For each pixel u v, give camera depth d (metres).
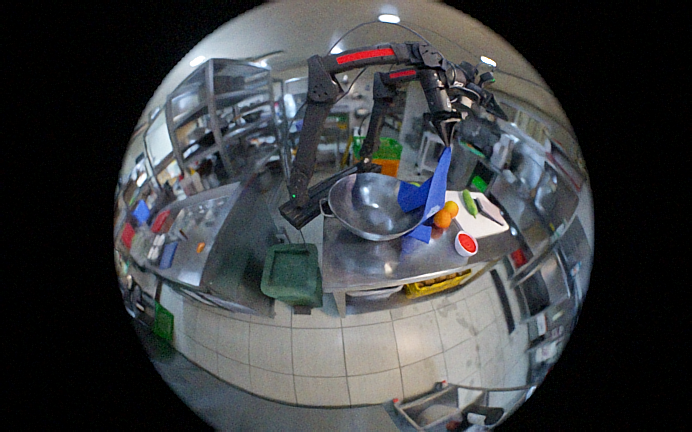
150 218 0.612
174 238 0.387
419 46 0.119
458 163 2.018
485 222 0.546
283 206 0.505
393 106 4.641
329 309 1.076
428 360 0.780
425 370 0.724
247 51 0.575
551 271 0.460
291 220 0.469
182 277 0.298
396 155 1.687
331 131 1.683
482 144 1.819
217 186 0.698
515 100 0.619
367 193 0.546
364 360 0.820
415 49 0.127
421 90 2.707
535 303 0.679
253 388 0.511
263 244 0.918
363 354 0.852
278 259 0.847
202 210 0.642
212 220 0.593
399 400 0.567
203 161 0.987
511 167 1.315
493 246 0.471
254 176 0.775
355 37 0.778
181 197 0.658
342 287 0.375
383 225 0.496
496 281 1.182
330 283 0.378
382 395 0.614
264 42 0.540
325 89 0.215
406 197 0.448
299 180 0.398
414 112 3.084
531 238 0.816
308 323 0.986
